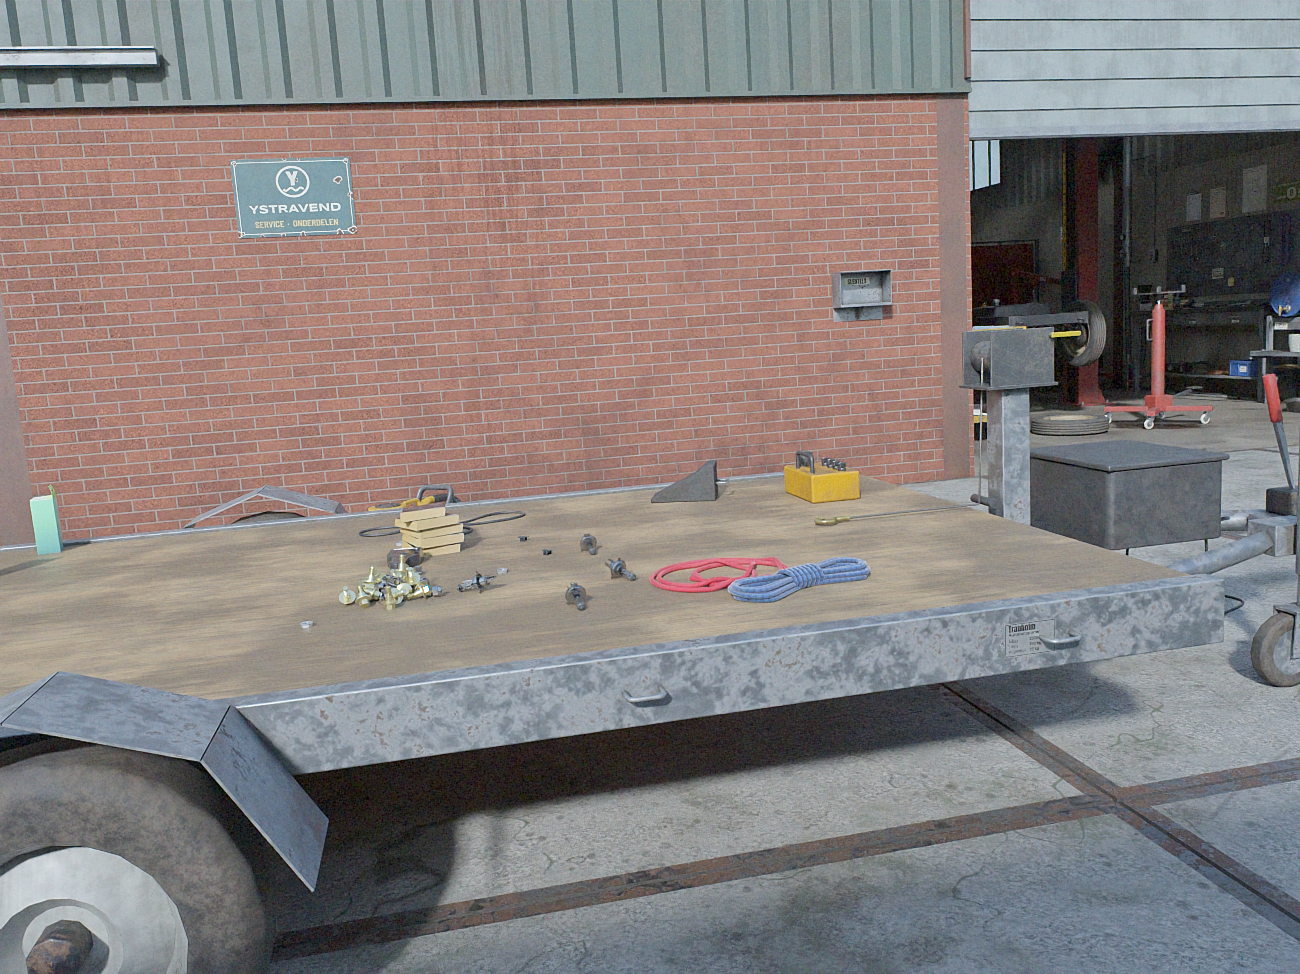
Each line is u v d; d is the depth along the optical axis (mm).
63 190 5151
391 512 3231
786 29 5784
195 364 5387
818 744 2550
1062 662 1825
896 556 2258
